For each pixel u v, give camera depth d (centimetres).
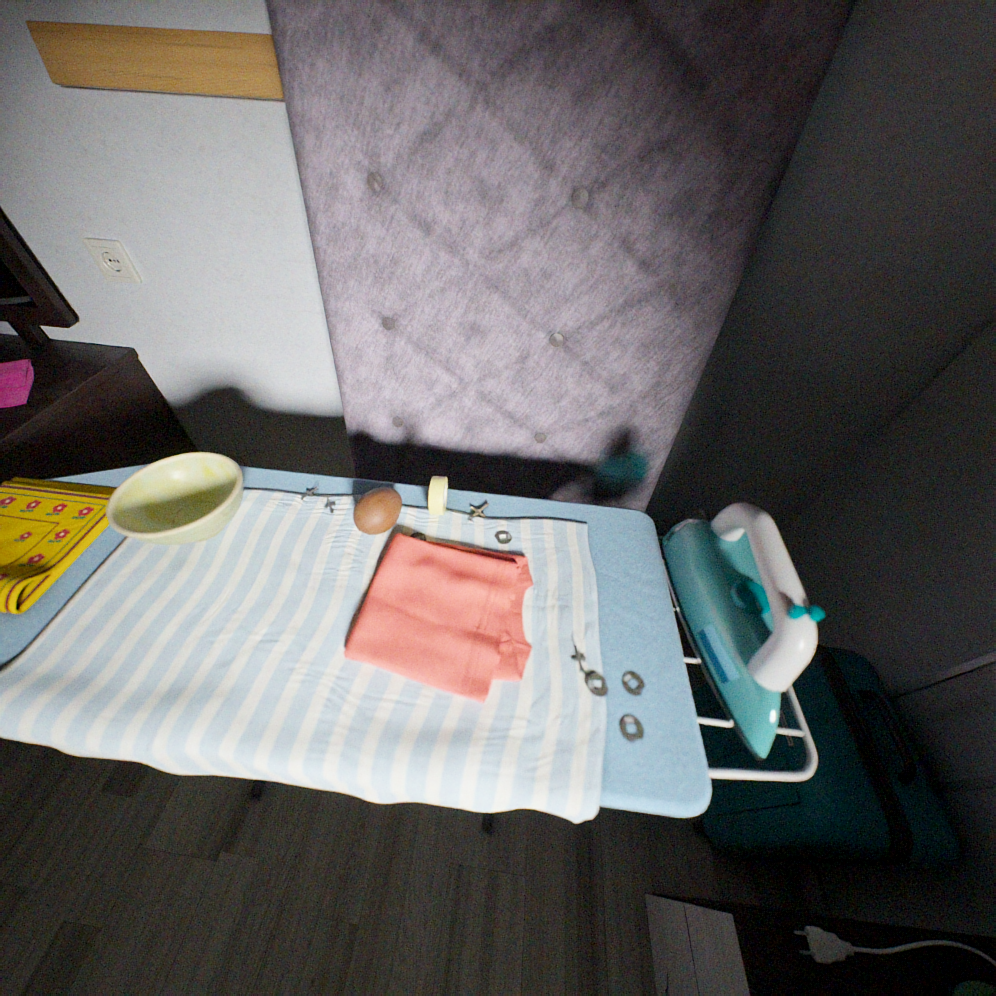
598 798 36.9
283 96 59.6
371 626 45.7
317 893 94.9
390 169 58.3
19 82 66.1
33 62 64.0
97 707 40.0
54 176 75.7
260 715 40.5
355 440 88.2
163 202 76.6
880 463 92.5
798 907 96.7
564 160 54.7
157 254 84.1
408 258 64.3
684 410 75.7
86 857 97.4
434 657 44.2
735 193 54.5
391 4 48.1
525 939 91.4
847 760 69.3
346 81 52.2
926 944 56.8
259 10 56.8
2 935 88.6
